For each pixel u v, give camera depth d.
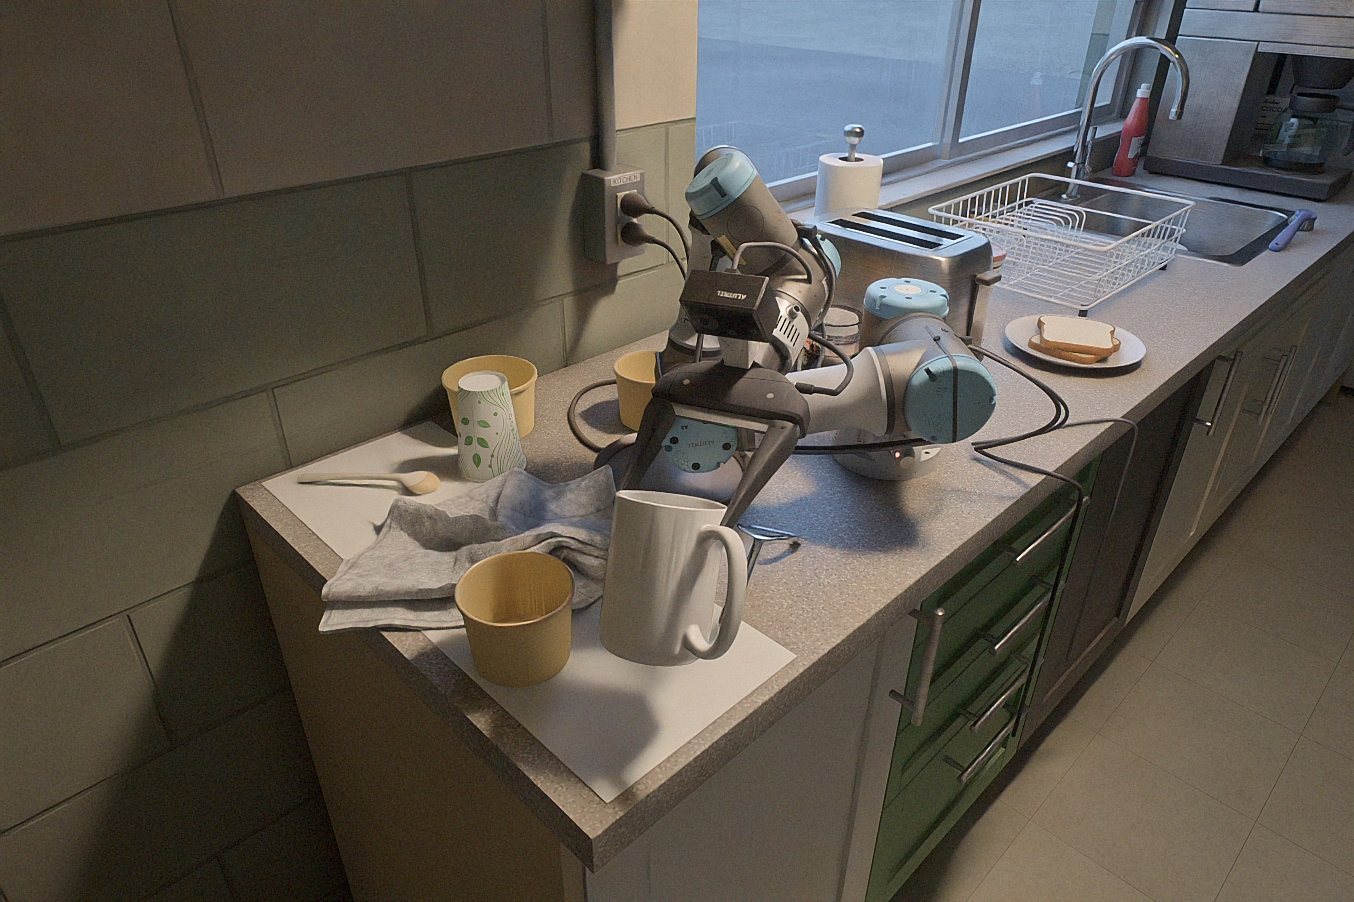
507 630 0.690
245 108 0.857
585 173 1.164
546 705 0.715
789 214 1.611
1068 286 1.525
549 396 1.194
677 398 0.741
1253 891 1.567
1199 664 2.057
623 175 1.161
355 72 0.918
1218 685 1.999
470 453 0.990
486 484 0.976
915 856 1.398
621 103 1.175
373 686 0.867
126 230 0.824
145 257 0.843
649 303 1.352
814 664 0.765
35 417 0.827
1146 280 1.626
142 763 1.034
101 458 0.881
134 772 1.031
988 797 1.732
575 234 1.201
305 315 0.975
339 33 0.893
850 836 1.140
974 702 1.313
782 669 0.754
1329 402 3.229
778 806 0.949
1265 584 2.315
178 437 0.927
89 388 0.850
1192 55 2.199
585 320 1.272
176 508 0.953
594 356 1.311
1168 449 1.643
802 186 1.679
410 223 1.024
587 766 0.663
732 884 0.938
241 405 0.962
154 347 0.878
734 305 0.669
